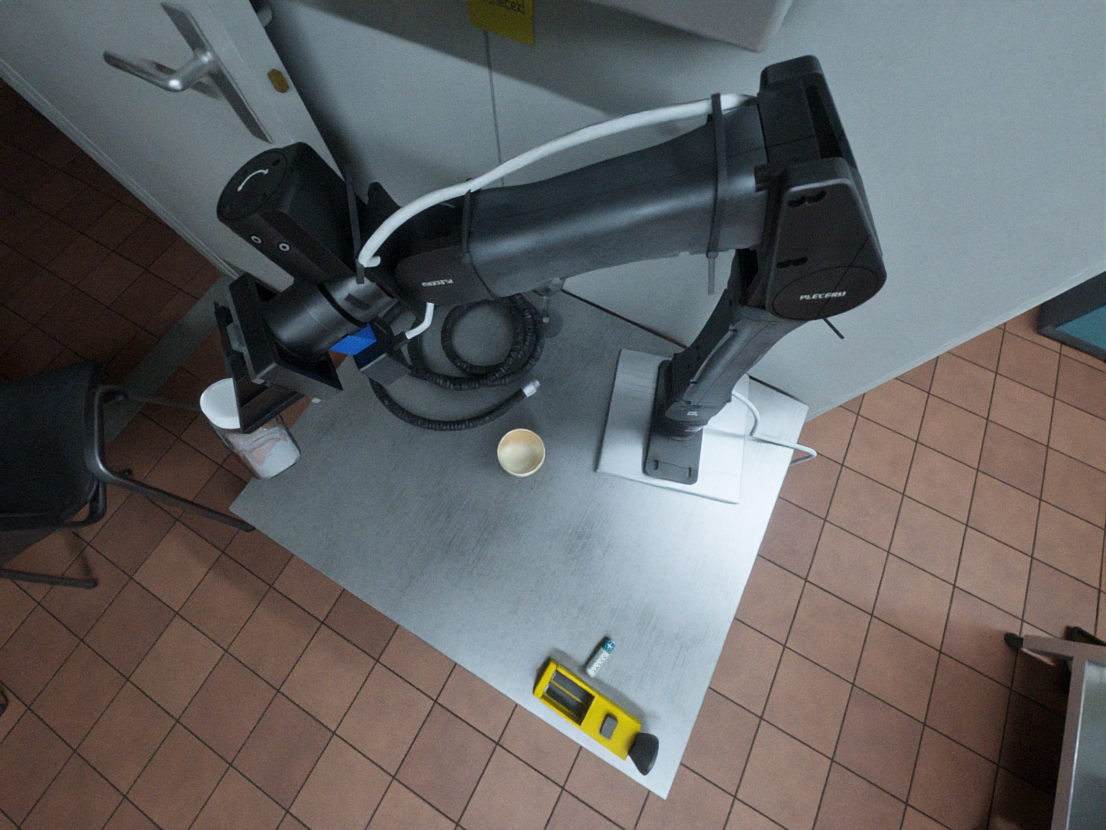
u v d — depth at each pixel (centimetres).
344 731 111.2
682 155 21.4
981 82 27.0
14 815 105.0
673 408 48.6
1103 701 94.4
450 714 112.3
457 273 28.2
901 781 105.9
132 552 127.4
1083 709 93.9
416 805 105.6
